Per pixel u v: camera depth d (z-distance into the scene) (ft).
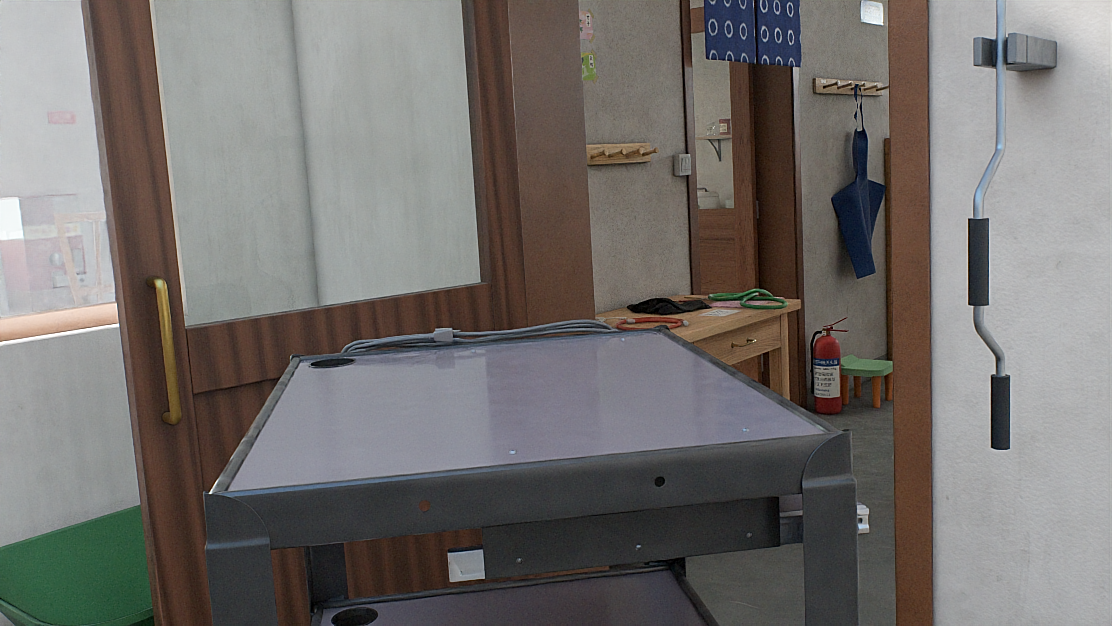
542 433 3.227
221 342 5.974
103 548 7.566
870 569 10.426
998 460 5.519
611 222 12.671
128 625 5.901
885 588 9.952
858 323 18.600
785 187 16.474
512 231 7.414
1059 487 5.334
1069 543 5.342
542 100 7.846
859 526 3.202
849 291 18.235
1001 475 5.521
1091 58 4.954
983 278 4.514
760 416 3.284
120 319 5.668
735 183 16.893
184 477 5.875
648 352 4.507
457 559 3.011
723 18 14.090
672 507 2.923
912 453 5.789
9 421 7.259
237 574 2.735
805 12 16.454
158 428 5.755
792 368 16.859
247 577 2.740
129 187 5.565
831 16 17.192
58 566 7.306
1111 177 4.971
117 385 7.862
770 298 12.604
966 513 5.675
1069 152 5.076
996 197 5.332
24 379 7.326
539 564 3.046
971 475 5.627
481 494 2.822
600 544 3.066
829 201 17.442
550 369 4.250
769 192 16.673
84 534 7.507
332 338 6.470
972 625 5.745
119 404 7.880
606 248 12.614
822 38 16.967
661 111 13.412
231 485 2.856
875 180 18.915
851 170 18.078
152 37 5.598
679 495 2.910
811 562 2.982
